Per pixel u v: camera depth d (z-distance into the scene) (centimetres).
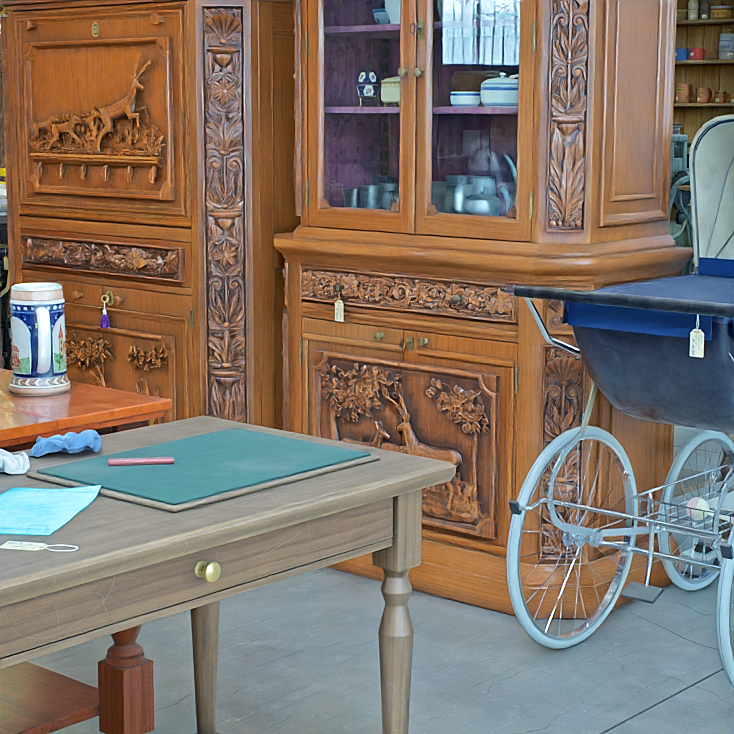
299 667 358.8
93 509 206.2
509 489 393.9
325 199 429.8
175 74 450.6
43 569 179.4
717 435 414.4
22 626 182.4
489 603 399.4
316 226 432.8
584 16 374.9
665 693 343.4
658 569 415.3
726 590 315.5
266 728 323.5
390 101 424.3
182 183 452.9
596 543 364.7
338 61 422.0
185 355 461.0
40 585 178.1
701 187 387.3
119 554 186.8
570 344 384.9
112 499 211.5
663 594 413.5
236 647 372.0
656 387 338.6
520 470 391.9
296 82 431.5
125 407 266.1
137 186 466.7
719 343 321.4
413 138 405.2
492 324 392.3
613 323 334.2
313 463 228.3
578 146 379.7
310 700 338.8
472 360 396.7
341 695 341.8
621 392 346.5
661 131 404.3
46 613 184.8
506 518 395.6
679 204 776.3
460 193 399.6
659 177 406.1
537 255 382.7
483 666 359.8
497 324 391.3
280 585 420.4
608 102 384.4
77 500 209.5
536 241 384.6
